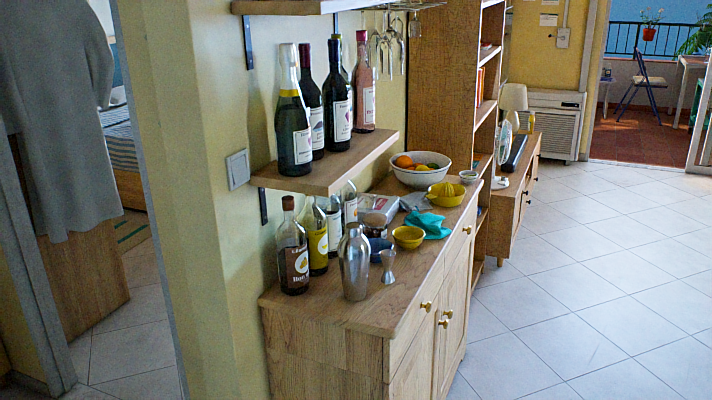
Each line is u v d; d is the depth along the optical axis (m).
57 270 2.587
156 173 1.550
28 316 2.167
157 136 1.494
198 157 1.195
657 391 2.309
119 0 1.370
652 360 2.493
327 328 1.415
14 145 2.294
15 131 2.126
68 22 2.278
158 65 1.143
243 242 1.364
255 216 1.398
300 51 1.332
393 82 2.221
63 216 2.465
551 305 2.927
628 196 4.259
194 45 1.092
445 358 2.113
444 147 2.402
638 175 4.673
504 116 4.975
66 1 2.253
